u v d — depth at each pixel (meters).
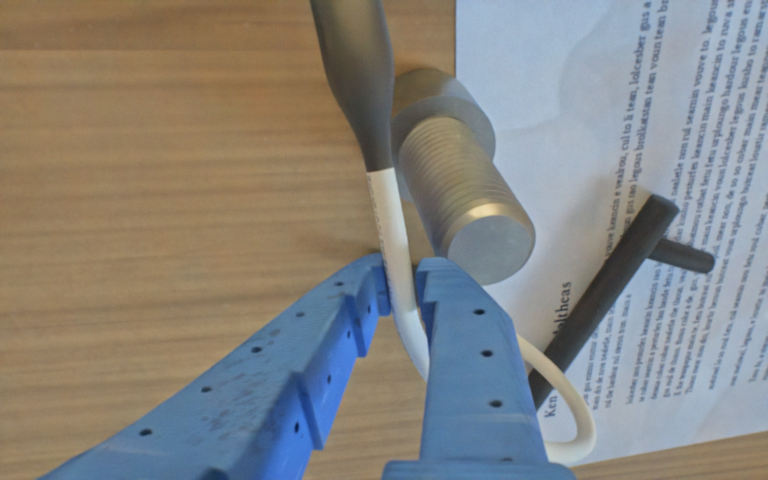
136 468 0.077
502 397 0.084
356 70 0.102
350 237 0.197
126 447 0.082
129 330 0.202
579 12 0.171
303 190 0.186
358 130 0.108
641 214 0.203
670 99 0.189
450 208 0.126
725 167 0.206
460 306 0.102
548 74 0.179
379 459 0.254
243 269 0.197
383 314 0.123
